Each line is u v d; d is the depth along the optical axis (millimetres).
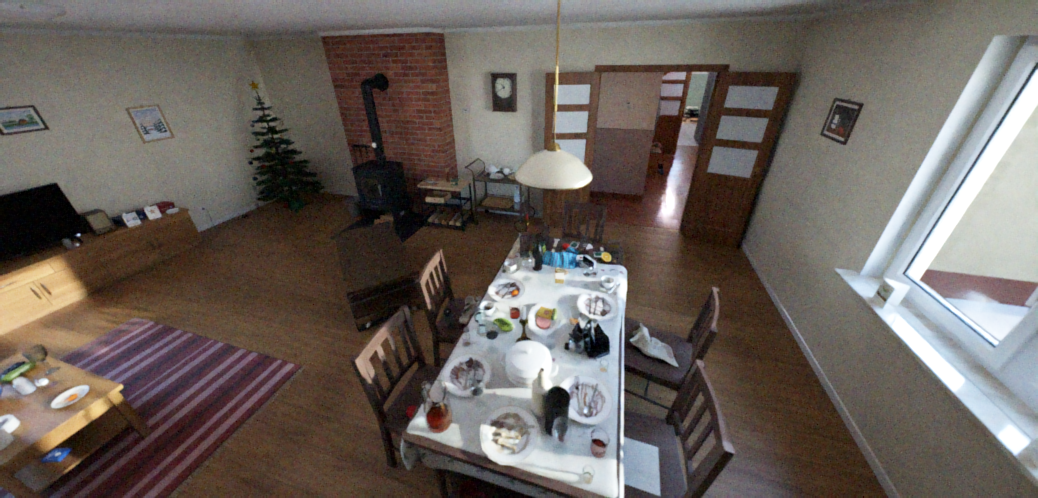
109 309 3251
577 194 4468
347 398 2366
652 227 4589
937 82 1813
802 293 2775
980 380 1484
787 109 3390
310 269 3810
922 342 1680
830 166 2616
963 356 1600
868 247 2146
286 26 3414
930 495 1594
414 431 1406
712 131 3700
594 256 2599
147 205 4121
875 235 2102
